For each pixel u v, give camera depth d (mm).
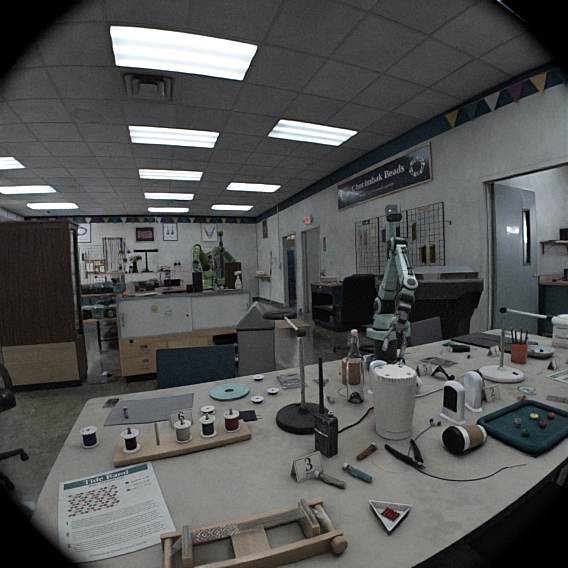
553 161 2439
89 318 4651
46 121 3196
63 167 4784
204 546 478
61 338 3036
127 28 1996
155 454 732
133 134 3879
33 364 2930
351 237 5584
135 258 5723
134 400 1094
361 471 677
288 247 11676
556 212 3991
